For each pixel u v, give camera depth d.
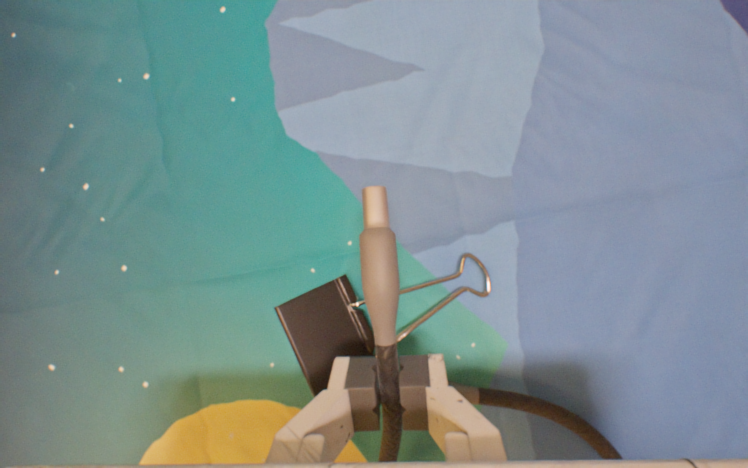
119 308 0.184
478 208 0.177
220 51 0.186
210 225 0.183
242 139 0.184
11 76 0.191
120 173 0.186
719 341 0.170
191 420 0.180
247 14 0.186
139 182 0.185
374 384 0.118
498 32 0.180
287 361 0.179
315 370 0.156
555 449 0.172
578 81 0.177
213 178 0.184
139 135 0.186
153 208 0.185
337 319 0.163
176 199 0.184
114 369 0.183
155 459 0.180
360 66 0.182
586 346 0.173
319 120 0.182
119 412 0.182
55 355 0.184
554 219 0.175
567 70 0.177
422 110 0.180
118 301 0.184
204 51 0.186
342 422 0.116
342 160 0.181
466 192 0.177
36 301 0.186
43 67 0.190
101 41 0.189
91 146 0.187
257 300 0.181
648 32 0.176
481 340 0.174
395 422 0.130
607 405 0.171
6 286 0.187
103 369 0.183
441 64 0.180
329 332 0.161
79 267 0.185
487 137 0.178
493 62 0.179
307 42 0.184
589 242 0.174
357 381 0.120
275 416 0.178
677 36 0.176
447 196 0.178
